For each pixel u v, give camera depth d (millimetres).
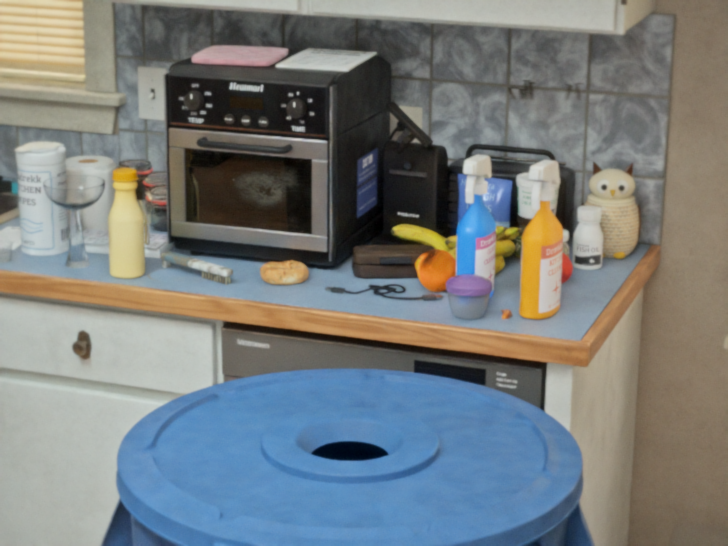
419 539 2239
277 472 2444
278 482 2410
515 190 3347
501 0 3040
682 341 3438
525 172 3343
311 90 3074
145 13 3642
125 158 3756
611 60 3322
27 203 3253
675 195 3361
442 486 2403
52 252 3281
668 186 3361
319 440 2577
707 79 3277
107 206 3401
